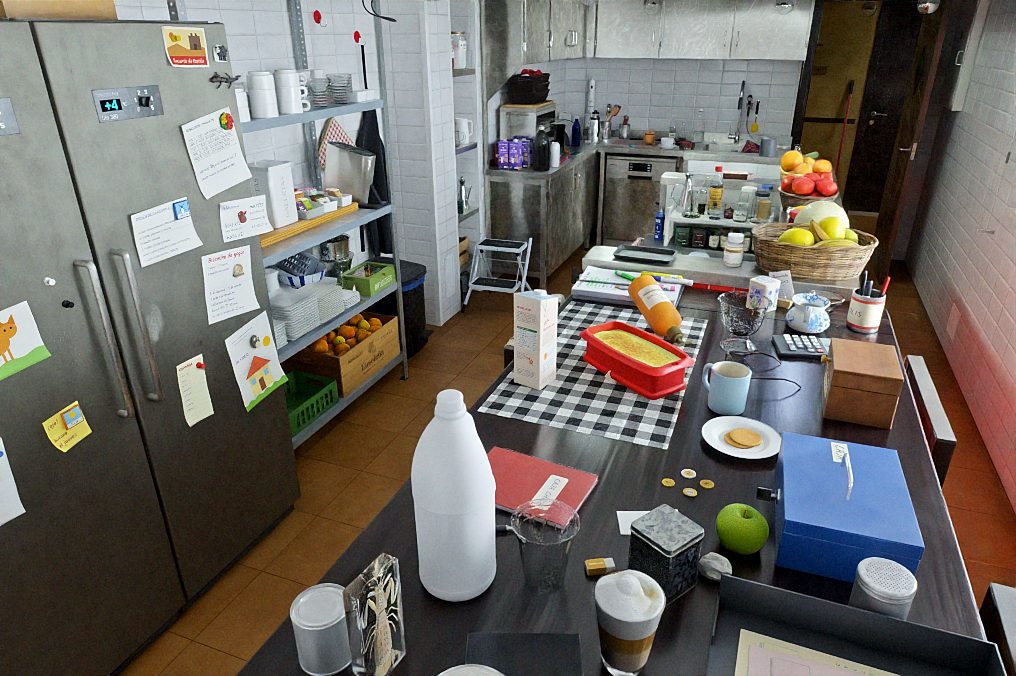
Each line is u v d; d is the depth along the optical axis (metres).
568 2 5.157
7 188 1.535
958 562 1.025
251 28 3.077
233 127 2.130
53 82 1.595
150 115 1.846
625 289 2.001
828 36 6.816
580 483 1.186
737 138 5.896
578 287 2.023
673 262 2.172
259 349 2.394
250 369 2.366
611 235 6.130
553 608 0.944
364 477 3.054
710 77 5.892
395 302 3.971
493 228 5.074
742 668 0.845
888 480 1.066
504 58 4.539
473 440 0.876
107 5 1.920
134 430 1.952
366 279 3.417
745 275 2.056
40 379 1.671
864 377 1.342
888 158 7.173
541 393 1.501
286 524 2.764
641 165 5.784
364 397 3.719
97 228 1.753
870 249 1.975
